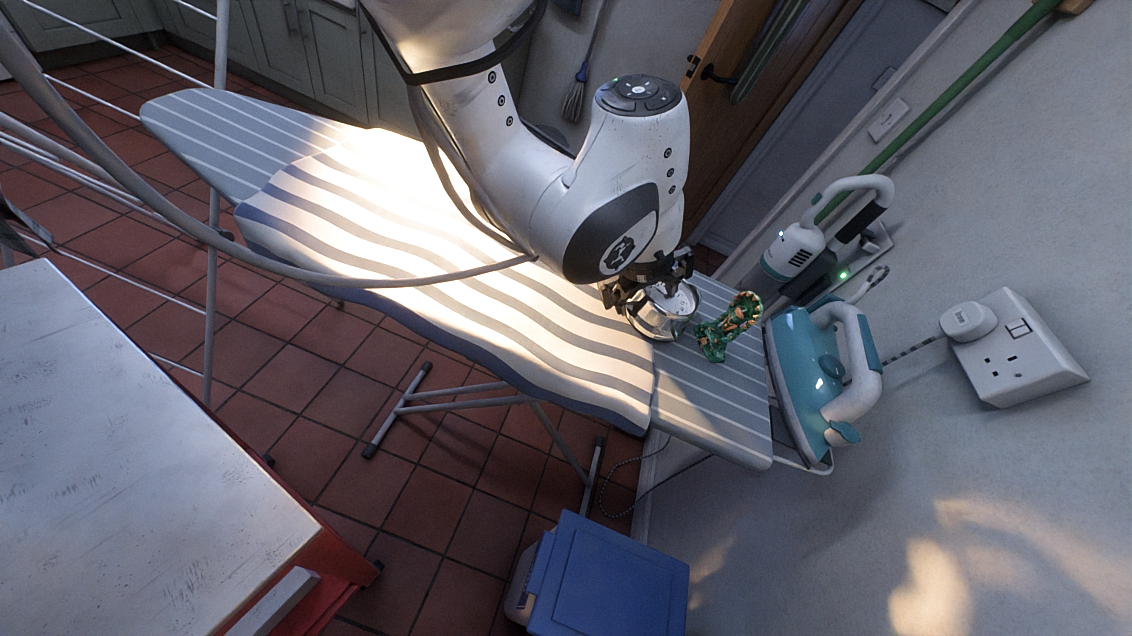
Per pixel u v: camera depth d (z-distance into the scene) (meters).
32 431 0.345
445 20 0.147
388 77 1.753
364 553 1.018
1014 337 0.474
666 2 1.713
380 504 1.094
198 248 1.379
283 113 0.641
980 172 0.648
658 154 0.296
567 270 0.315
